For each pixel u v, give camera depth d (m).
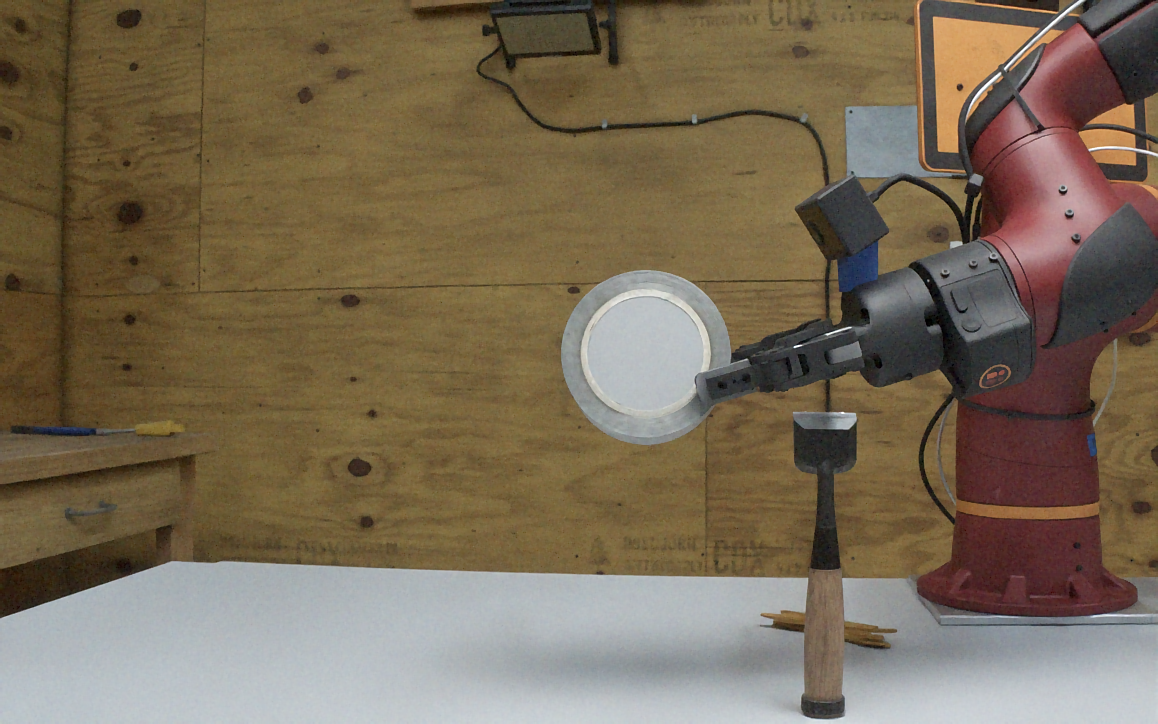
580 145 2.488
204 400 2.643
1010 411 0.967
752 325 2.427
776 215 2.417
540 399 2.505
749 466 2.429
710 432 2.443
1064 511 0.971
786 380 0.706
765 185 2.420
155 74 2.666
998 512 0.991
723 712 0.728
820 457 0.720
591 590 1.146
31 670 0.805
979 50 0.998
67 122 2.709
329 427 2.588
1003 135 0.789
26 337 2.563
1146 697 0.720
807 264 2.406
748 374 0.722
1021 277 0.727
